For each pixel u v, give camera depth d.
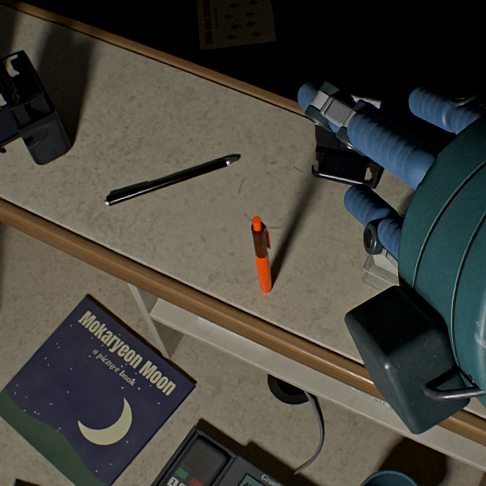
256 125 0.954
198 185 0.928
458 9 2.344
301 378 1.008
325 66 2.289
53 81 0.999
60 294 1.255
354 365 0.835
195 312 0.896
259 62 2.308
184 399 1.176
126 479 1.138
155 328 1.098
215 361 1.199
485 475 1.069
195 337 1.040
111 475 1.130
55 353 1.207
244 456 1.141
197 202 0.920
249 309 0.867
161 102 0.976
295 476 1.126
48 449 1.150
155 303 1.059
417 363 0.262
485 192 0.254
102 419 1.163
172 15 2.396
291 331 0.856
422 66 2.270
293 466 1.131
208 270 0.887
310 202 0.911
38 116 0.887
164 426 1.165
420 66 2.271
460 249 0.255
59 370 1.196
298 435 1.148
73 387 1.184
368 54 2.297
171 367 1.188
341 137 0.350
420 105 0.431
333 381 1.004
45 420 1.167
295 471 1.119
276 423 1.157
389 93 2.241
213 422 1.163
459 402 0.272
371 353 0.268
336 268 0.879
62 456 1.145
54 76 1.002
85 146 0.959
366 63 2.285
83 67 1.005
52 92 0.993
